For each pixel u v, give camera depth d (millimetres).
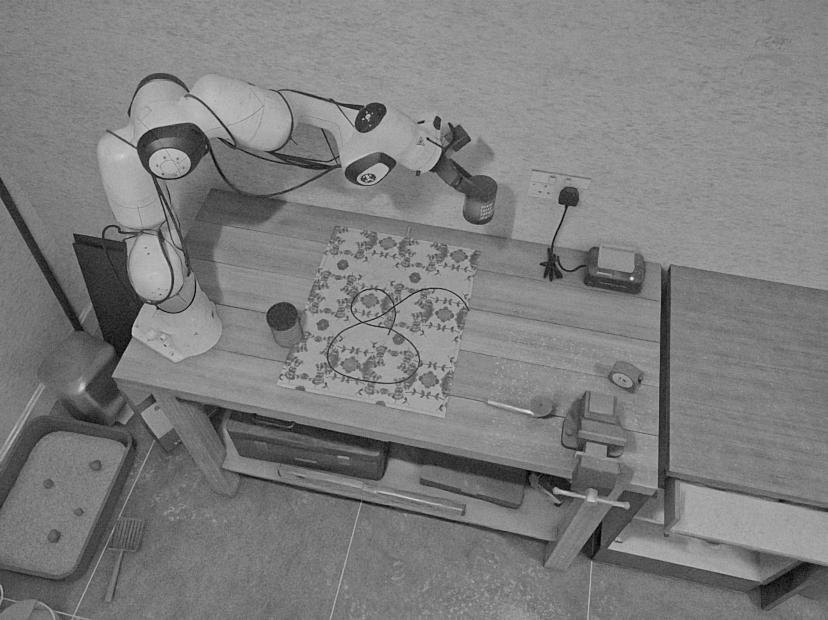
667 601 2251
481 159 1744
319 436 2101
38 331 2496
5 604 2237
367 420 1627
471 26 1453
